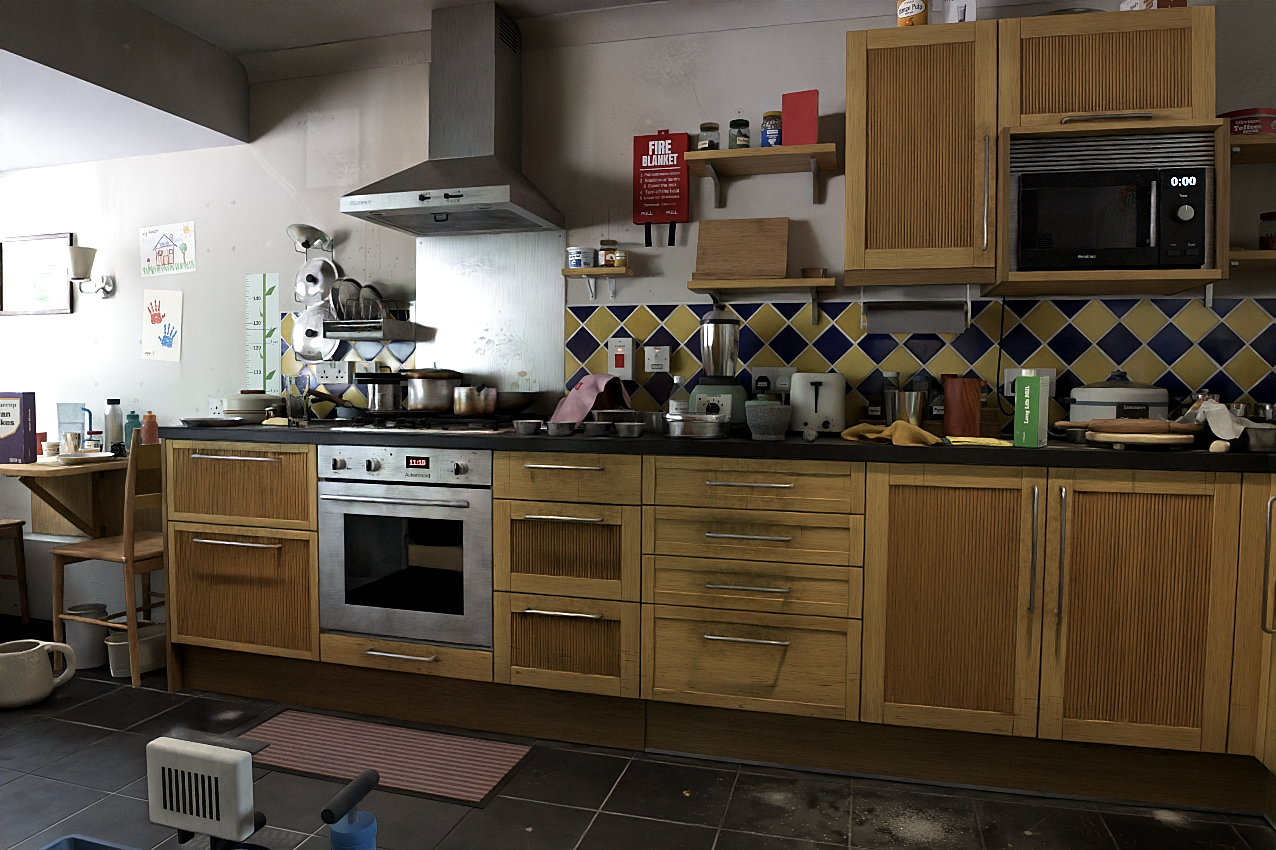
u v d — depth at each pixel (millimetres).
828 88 2701
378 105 3133
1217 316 2421
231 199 3323
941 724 2097
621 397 2742
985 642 2066
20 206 3631
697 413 2399
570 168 2941
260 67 3237
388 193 2586
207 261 3364
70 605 3487
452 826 1944
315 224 3222
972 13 2370
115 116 2917
